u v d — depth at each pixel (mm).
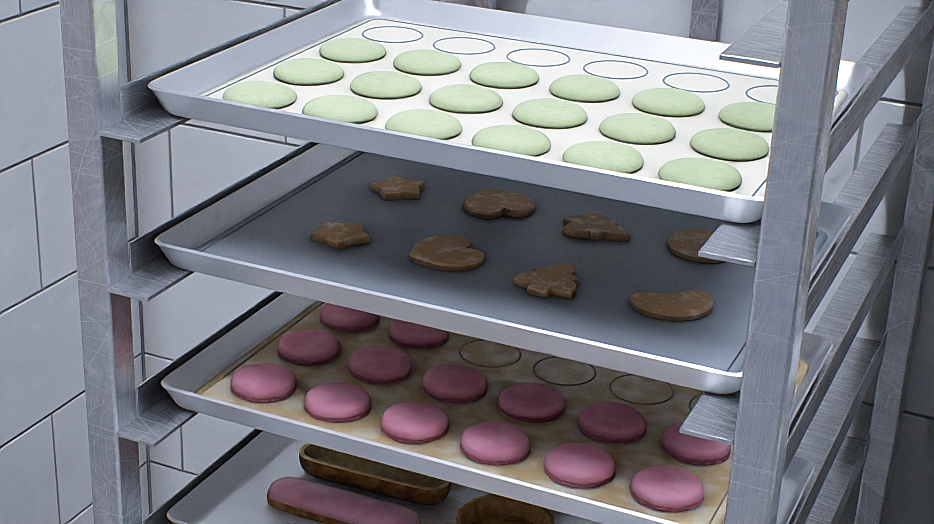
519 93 1028
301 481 1140
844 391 1340
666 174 876
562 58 1111
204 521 1113
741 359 911
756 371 809
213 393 1067
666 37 1120
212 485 1137
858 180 1218
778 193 769
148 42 1687
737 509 843
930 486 1482
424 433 1012
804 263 779
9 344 1615
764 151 925
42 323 1660
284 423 1010
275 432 1022
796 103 749
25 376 1651
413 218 1098
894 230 1409
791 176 763
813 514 1351
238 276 988
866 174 1232
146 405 1049
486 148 875
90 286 986
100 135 939
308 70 1031
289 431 1014
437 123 937
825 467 1194
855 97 1042
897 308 1391
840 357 1148
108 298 984
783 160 762
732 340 934
